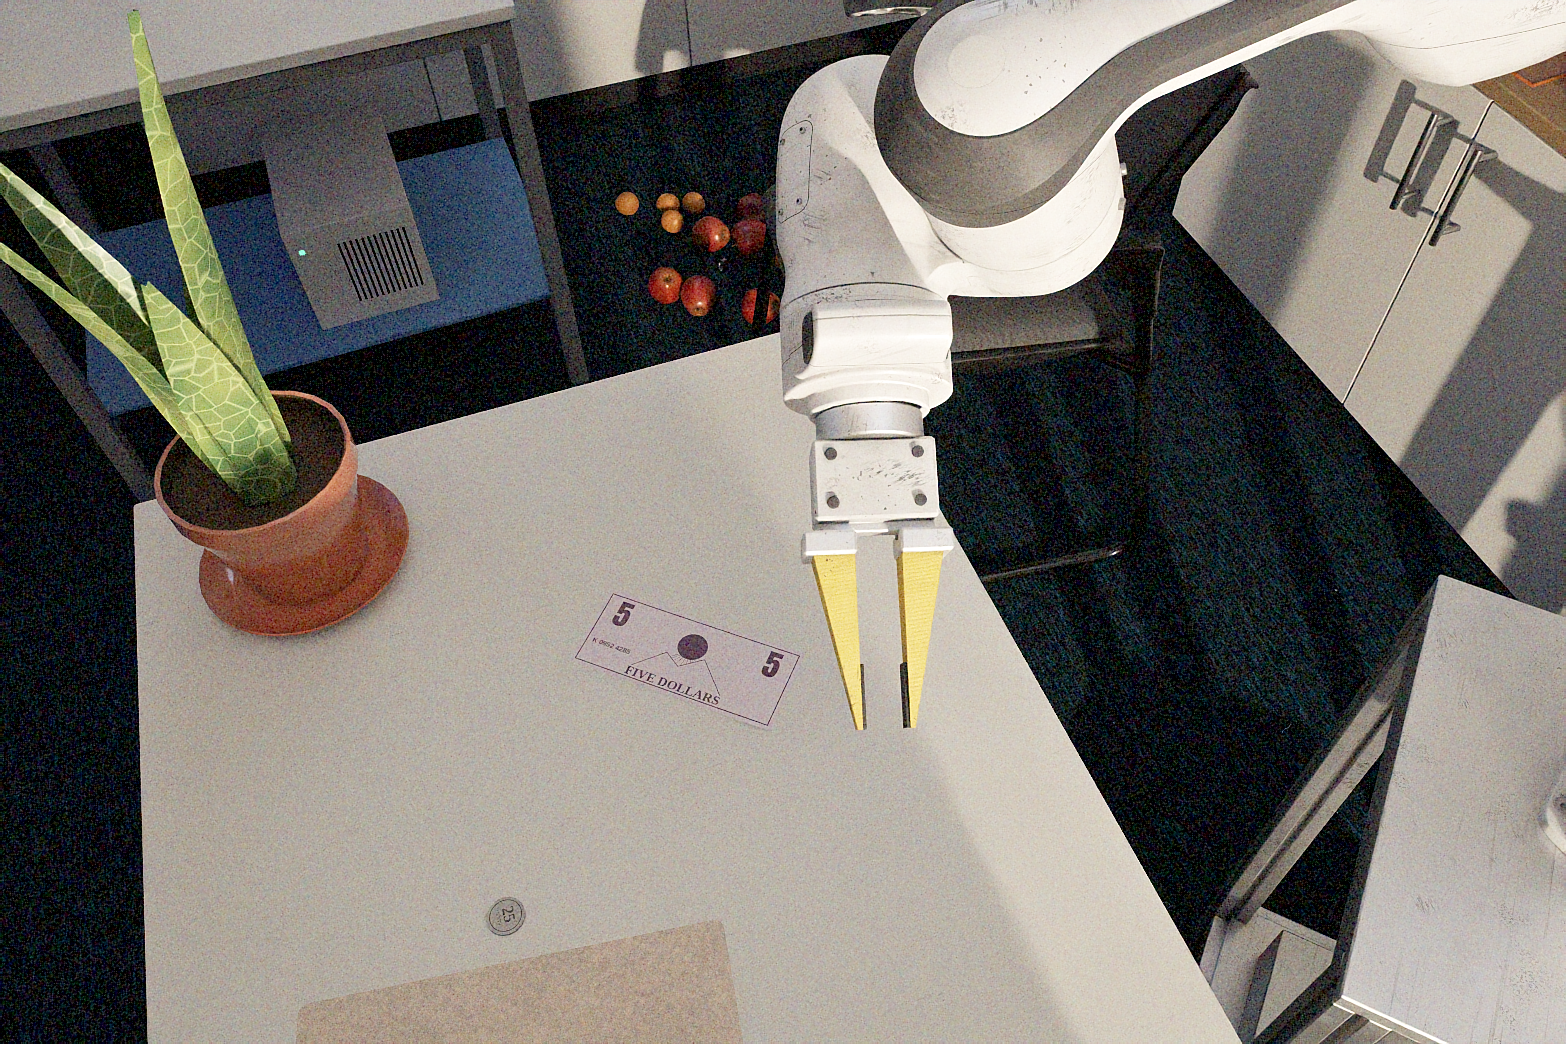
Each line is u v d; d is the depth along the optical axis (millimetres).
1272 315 2293
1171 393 2304
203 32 1699
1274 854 1389
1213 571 2046
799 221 608
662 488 954
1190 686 1910
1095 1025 696
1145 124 1497
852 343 540
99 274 724
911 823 775
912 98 502
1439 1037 785
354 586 897
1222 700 1893
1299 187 2118
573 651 862
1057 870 753
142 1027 1628
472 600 892
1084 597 2020
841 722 821
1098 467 2195
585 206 2705
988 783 791
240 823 787
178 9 1739
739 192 2722
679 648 861
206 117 2552
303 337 2128
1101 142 512
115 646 2008
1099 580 2040
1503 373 1804
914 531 592
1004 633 862
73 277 715
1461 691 941
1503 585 2013
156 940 741
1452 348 1886
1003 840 767
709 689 839
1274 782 1806
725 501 944
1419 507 2119
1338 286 2095
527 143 1907
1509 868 853
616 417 1002
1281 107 2103
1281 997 1374
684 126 2885
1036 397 2306
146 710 841
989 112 488
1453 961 814
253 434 782
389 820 786
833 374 583
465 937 737
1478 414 1874
